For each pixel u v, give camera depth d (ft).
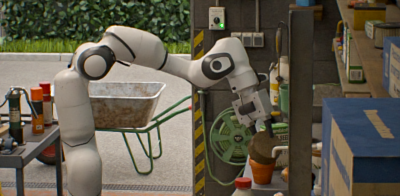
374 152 3.166
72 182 9.677
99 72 9.414
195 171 19.985
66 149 9.908
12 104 15.150
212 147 19.278
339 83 18.945
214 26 19.176
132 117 22.724
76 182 9.608
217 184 20.006
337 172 3.565
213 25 19.174
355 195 3.155
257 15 19.142
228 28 19.354
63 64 39.507
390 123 3.588
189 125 28.182
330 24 19.087
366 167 3.136
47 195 21.339
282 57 16.563
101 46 9.489
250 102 9.968
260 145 9.904
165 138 26.615
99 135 27.040
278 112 14.634
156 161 24.200
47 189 21.865
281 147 9.059
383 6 9.842
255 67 19.430
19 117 15.234
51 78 36.253
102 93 24.329
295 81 4.610
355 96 11.050
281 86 14.752
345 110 3.825
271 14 19.182
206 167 19.960
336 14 19.035
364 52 8.357
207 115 19.742
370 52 8.354
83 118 9.652
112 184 22.182
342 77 12.842
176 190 21.660
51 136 15.965
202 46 19.451
